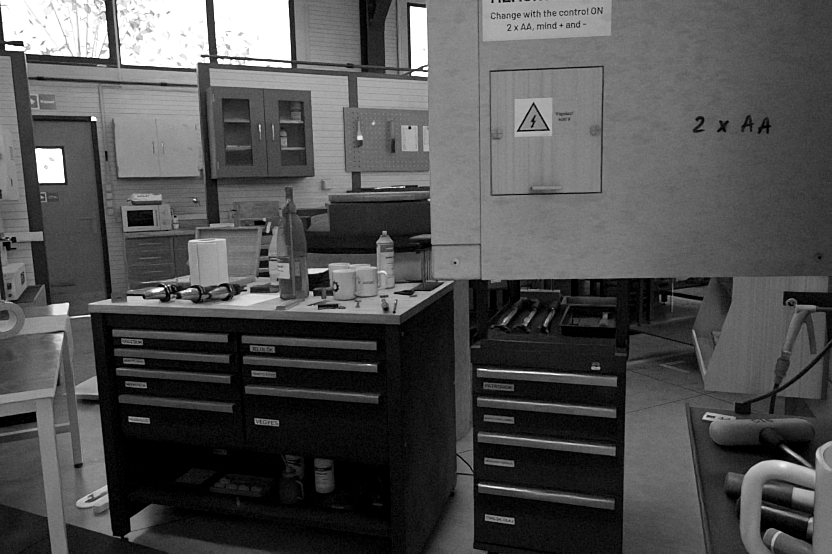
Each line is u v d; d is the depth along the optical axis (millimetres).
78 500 2667
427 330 2192
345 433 2029
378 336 1937
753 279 1551
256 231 2717
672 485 2685
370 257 2907
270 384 2084
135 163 6522
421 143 5351
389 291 2324
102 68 6576
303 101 4594
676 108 501
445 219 530
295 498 2262
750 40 489
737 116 498
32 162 4116
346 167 5058
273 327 2039
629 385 4029
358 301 2107
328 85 4936
